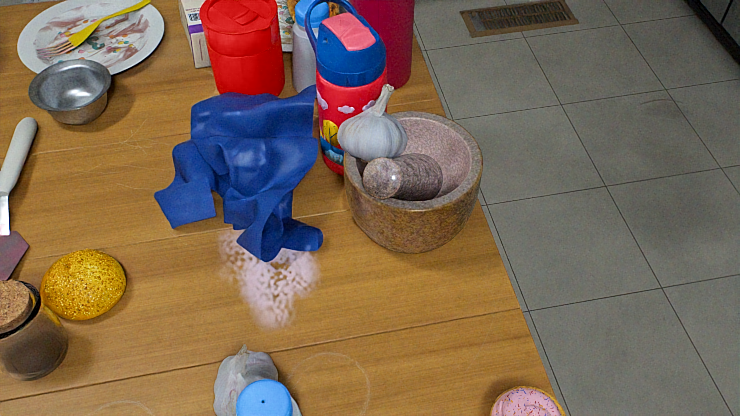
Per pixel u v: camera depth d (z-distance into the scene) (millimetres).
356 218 683
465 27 2196
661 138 1885
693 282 1595
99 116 847
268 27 769
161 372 637
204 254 717
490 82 2031
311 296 685
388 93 629
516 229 1691
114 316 672
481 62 2088
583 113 1948
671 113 1946
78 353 647
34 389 625
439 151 721
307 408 613
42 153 808
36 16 947
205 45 878
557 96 1992
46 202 762
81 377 632
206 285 693
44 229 738
